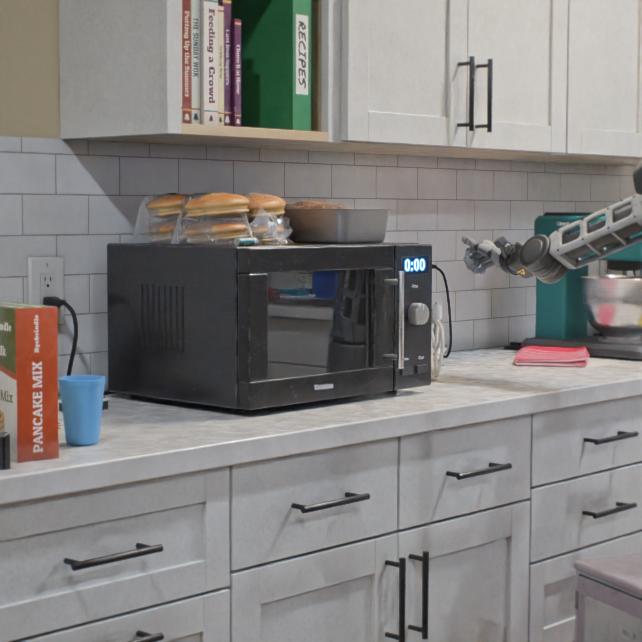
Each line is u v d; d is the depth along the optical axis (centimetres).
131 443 215.4
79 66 263.8
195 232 254.8
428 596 250.9
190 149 292.0
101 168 275.8
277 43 274.2
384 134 286.0
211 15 258.7
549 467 283.3
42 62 265.6
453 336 358.4
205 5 257.5
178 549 214.4
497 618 274.7
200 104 259.3
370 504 244.6
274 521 227.8
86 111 263.1
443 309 354.9
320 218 267.4
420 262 272.2
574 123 334.6
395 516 249.6
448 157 353.1
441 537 259.4
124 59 254.7
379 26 284.4
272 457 224.4
